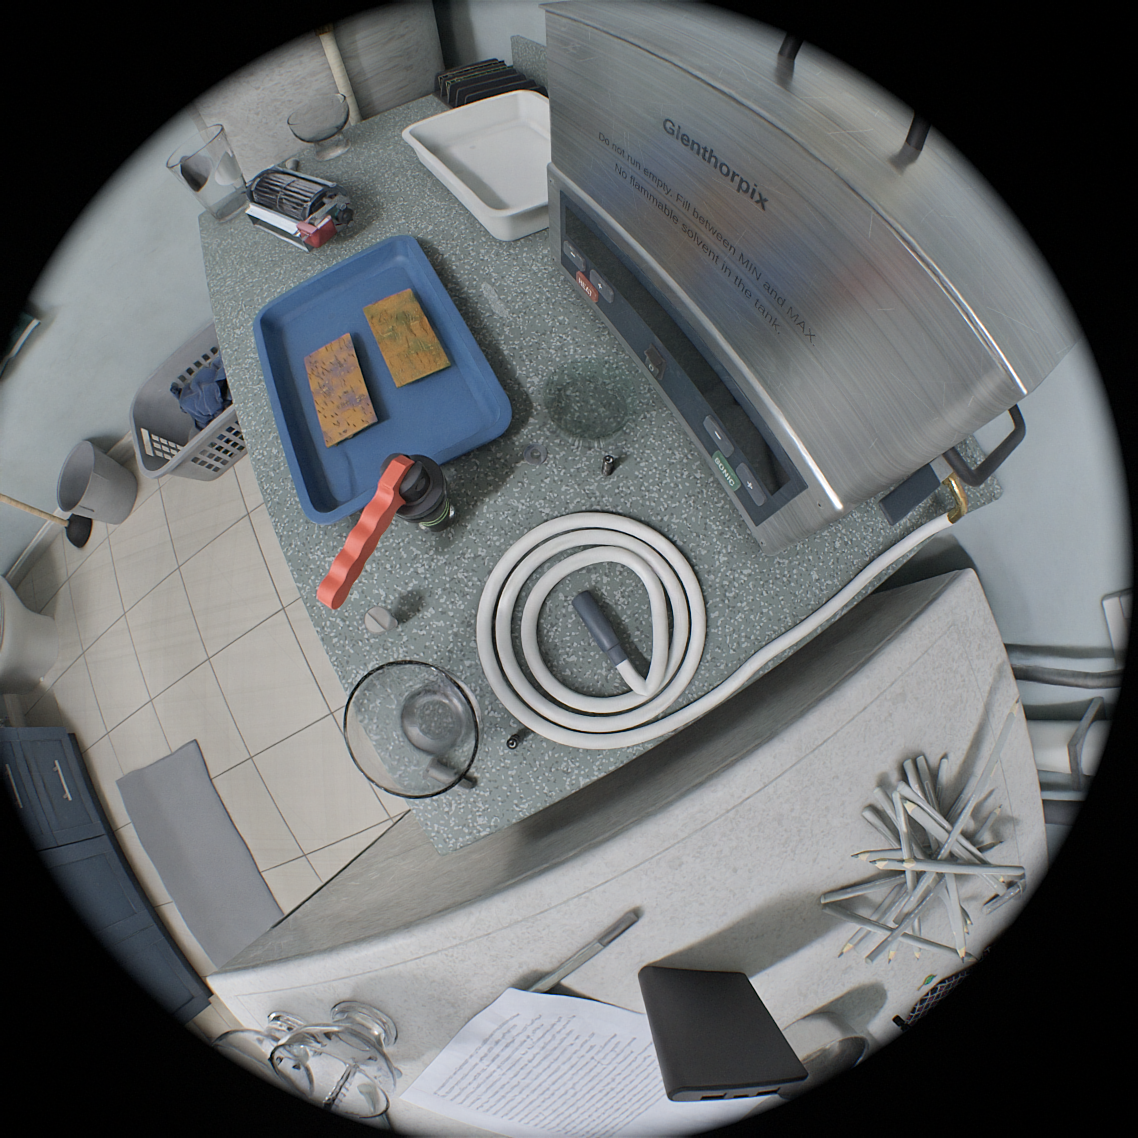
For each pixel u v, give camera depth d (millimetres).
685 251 255
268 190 434
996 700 293
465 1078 252
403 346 424
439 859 455
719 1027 194
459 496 416
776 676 447
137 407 1185
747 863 285
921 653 304
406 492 313
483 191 476
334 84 461
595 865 289
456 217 473
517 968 276
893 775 290
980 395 131
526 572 393
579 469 417
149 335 1093
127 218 706
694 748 394
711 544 403
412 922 298
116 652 1310
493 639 396
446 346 437
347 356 425
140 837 1183
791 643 378
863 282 156
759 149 152
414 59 503
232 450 1324
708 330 288
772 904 278
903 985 249
